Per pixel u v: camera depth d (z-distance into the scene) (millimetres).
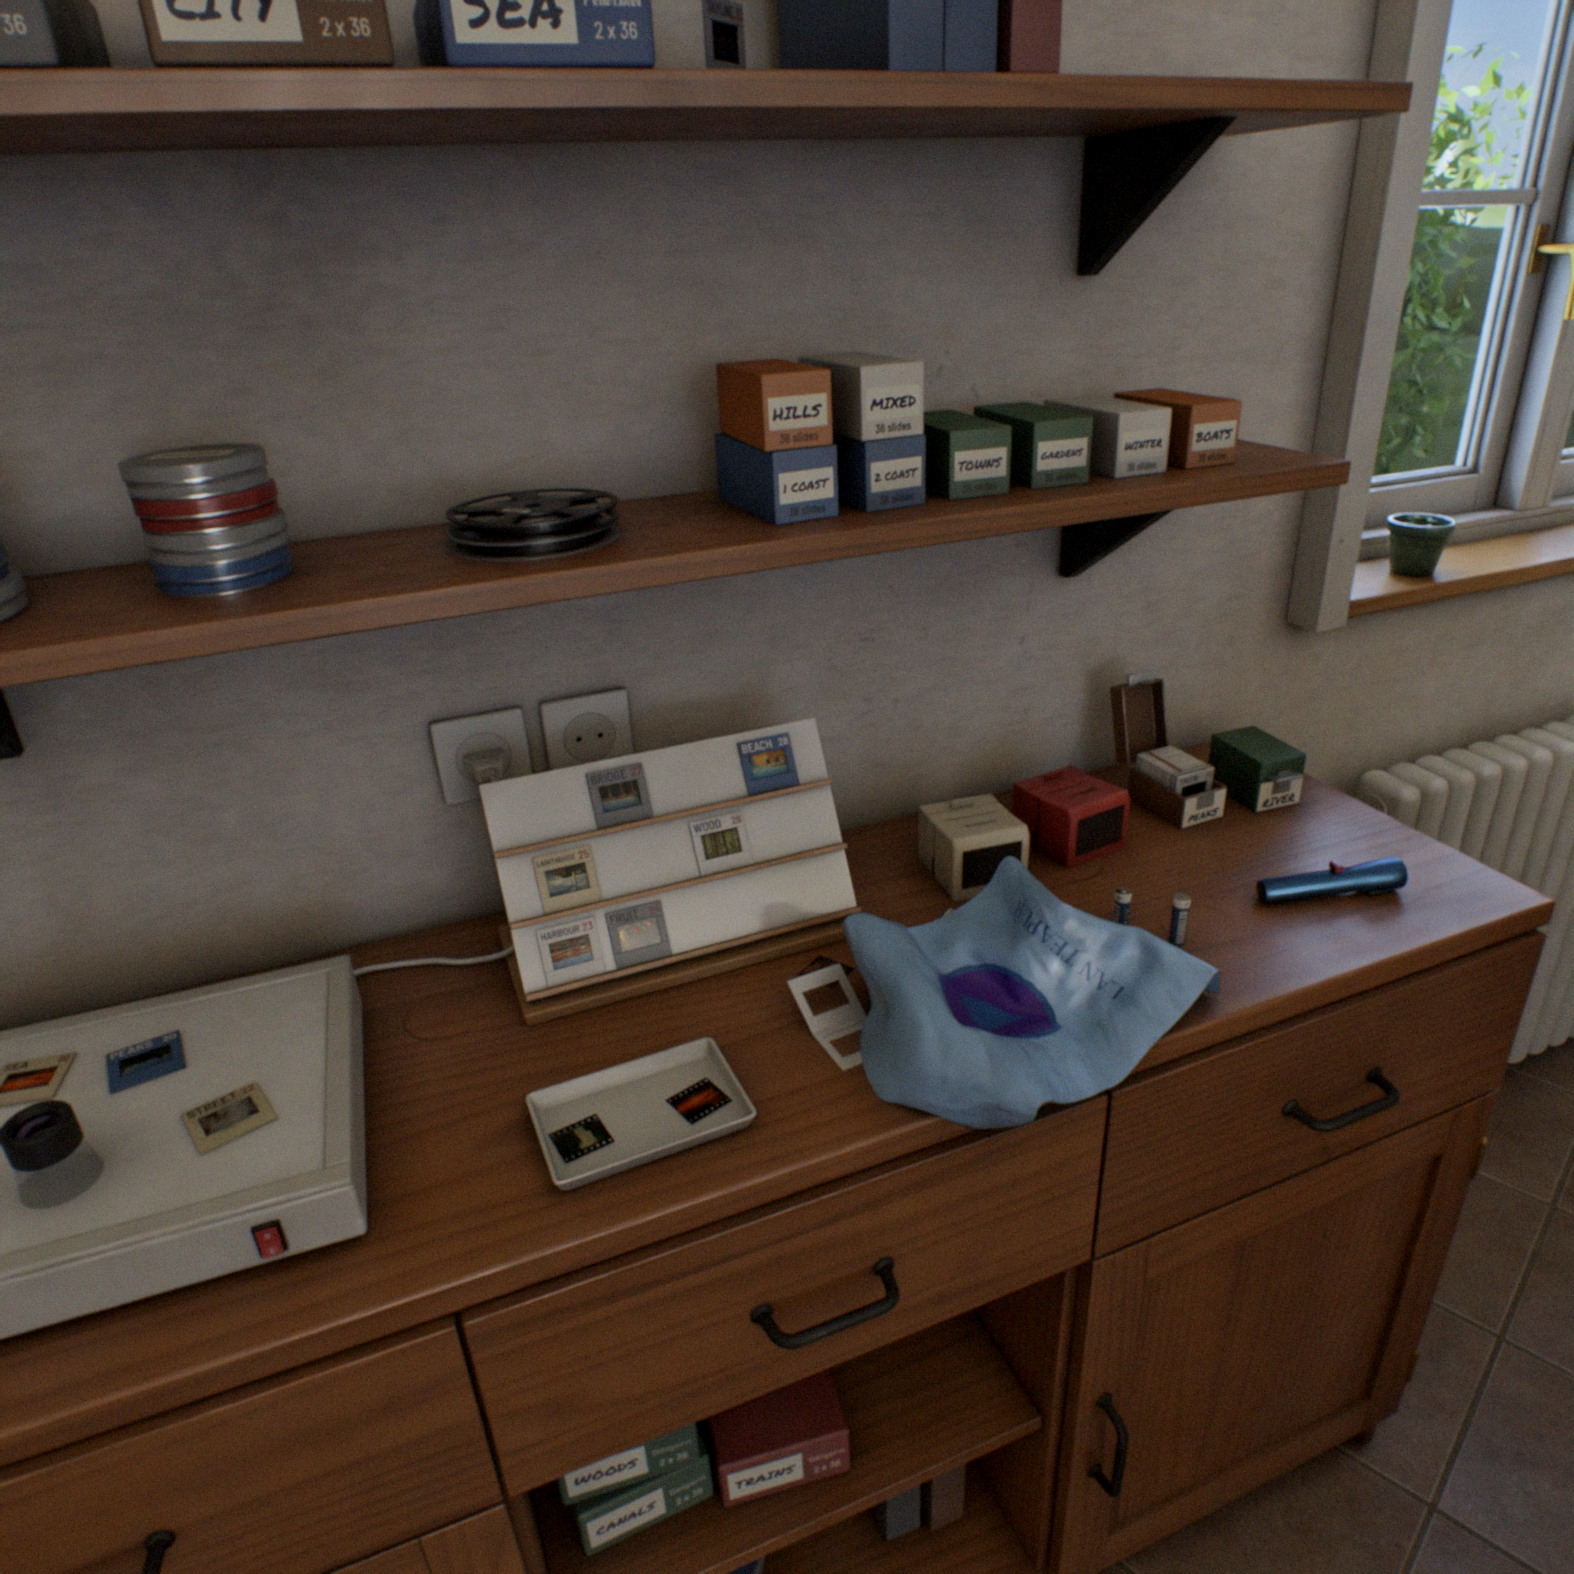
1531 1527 1282
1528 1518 1291
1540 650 1582
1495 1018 1046
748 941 984
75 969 962
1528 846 1548
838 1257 812
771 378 815
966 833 1052
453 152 832
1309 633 1386
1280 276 1161
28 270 761
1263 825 1174
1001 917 950
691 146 894
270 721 944
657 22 850
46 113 565
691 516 902
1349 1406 1281
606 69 656
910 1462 1044
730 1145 788
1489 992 1023
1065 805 1095
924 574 1137
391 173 822
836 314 995
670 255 921
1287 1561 1264
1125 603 1253
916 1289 863
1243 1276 1069
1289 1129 981
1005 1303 1110
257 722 940
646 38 657
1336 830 1157
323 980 896
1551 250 1447
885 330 1018
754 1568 1162
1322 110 851
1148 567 1246
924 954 888
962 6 729
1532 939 1018
